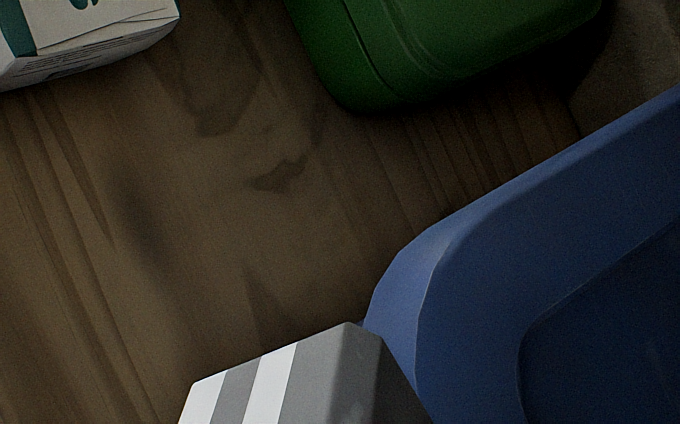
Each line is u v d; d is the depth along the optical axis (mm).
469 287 293
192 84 502
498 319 297
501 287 299
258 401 84
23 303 438
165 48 498
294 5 529
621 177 335
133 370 458
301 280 511
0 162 445
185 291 478
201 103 502
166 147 488
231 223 498
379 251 538
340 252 526
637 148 342
